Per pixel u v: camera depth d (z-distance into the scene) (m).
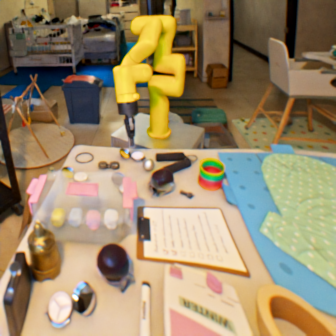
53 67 5.182
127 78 0.877
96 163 0.858
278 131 1.577
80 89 2.567
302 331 0.358
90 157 0.899
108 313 0.386
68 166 0.857
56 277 0.452
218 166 0.675
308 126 1.882
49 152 2.156
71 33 4.330
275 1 3.583
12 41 4.701
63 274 0.459
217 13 3.229
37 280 0.446
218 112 2.217
